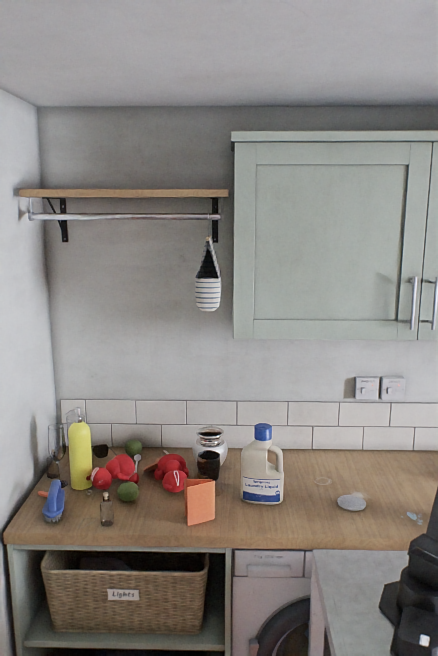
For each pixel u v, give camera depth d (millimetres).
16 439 1831
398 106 1972
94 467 2092
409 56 1316
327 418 2216
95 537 1670
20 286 1857
